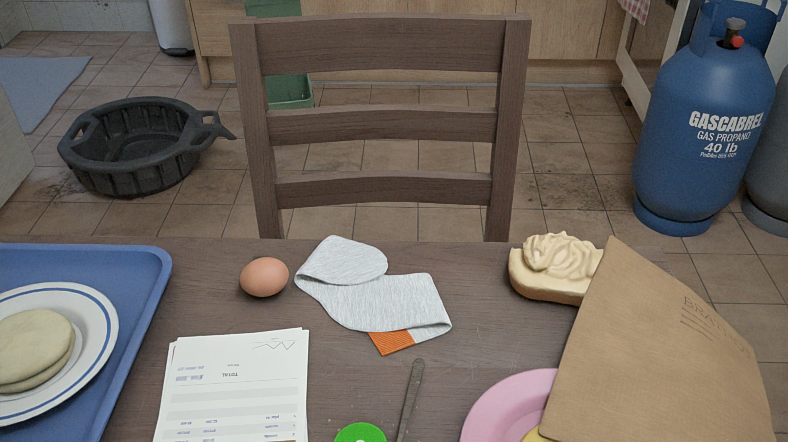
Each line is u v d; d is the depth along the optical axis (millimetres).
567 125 2479
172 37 2903
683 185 1825
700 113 1688
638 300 712
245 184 2193
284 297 748
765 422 641
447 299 744
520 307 734
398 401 638
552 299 729
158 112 2353
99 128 2206
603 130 2451
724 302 1764
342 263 784
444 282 766
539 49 2555
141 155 2325
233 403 633
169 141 2396
